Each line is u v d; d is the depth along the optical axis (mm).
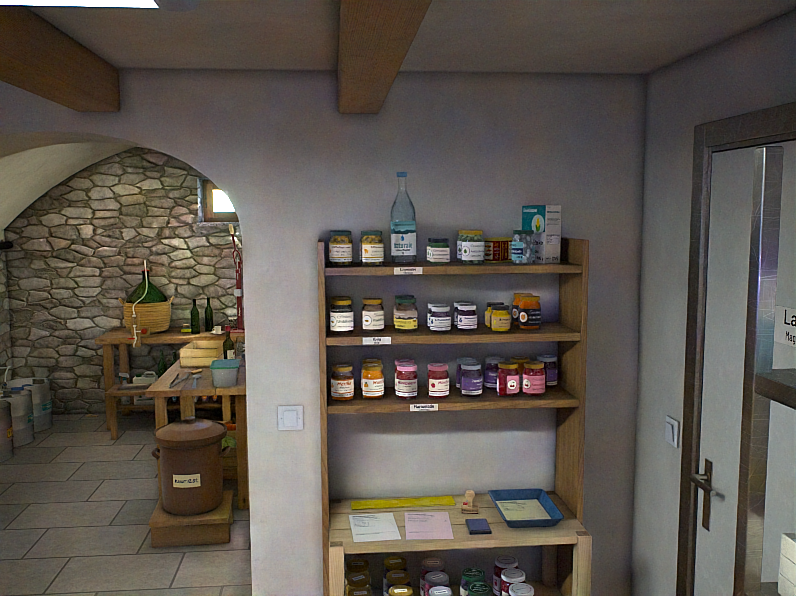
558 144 2603
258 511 2657
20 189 6107
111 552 4085
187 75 2471
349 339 2364
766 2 1712
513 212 2617
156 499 4841
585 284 2410
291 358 2606
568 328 2518
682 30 1973
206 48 2159
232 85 2487
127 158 6706
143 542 4207
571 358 2527
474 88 2557
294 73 2500
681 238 2365
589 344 2694
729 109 2070
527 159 2600
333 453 2657
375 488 2685
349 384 2440
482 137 2578
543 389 2487
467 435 2693
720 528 2152
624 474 2762
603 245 2658
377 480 2683
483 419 2691
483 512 2540
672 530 2459
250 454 2632
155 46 2130
